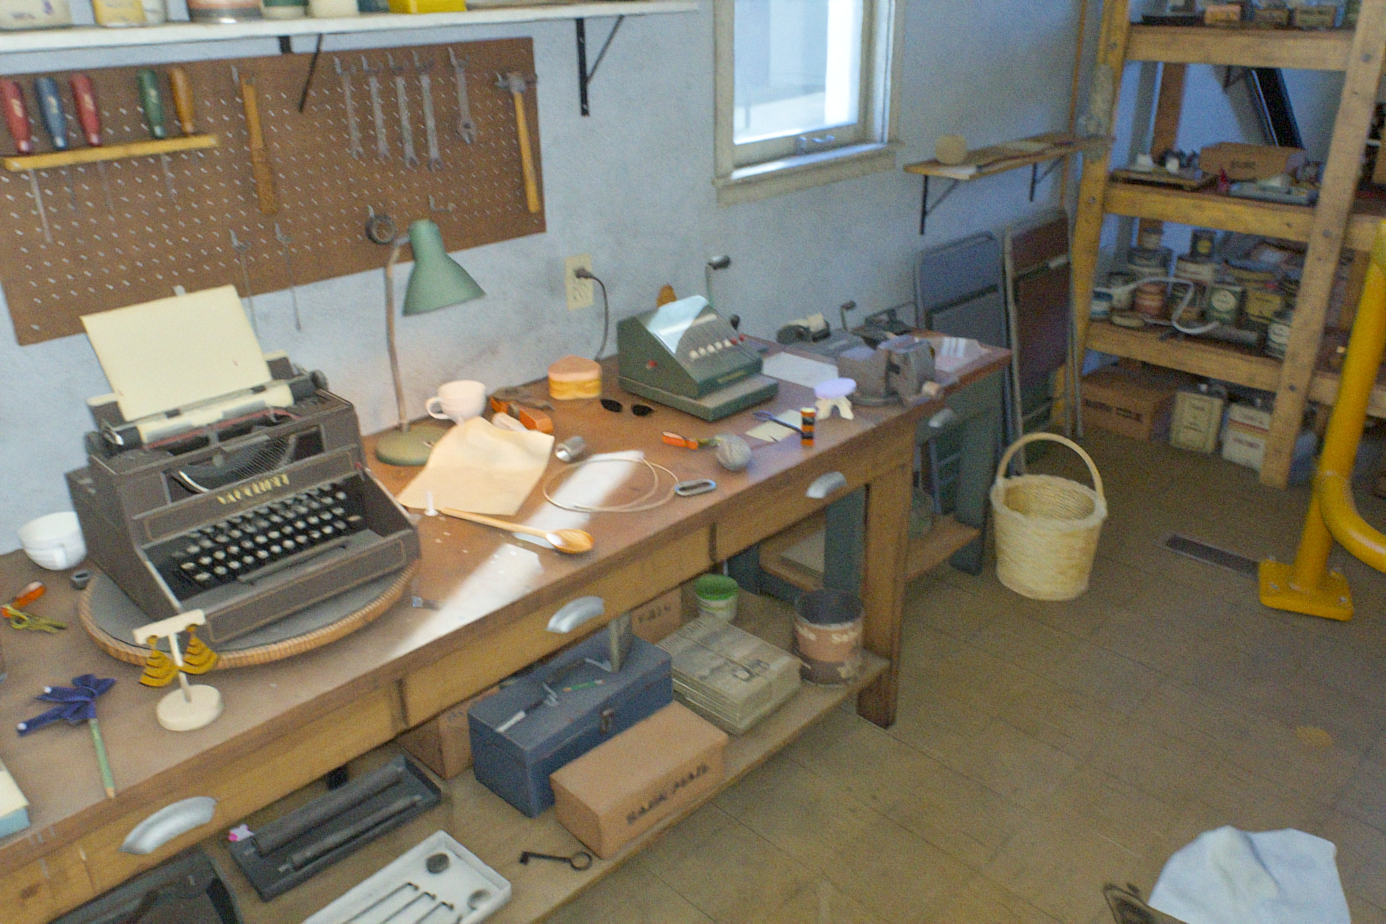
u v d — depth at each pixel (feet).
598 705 7.030
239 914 5.608
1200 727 8.597
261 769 4.497
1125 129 13.524
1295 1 12.092
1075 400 13.260
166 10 5.164
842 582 9.107
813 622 7.877
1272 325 12.202
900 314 11.048
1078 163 12.887
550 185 7.470
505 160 7.059
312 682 4.582
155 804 4.198
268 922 6.146
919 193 10.688
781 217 9.302
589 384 7.466
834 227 9.868
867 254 10.350
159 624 4.208
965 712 8.802
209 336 5.344
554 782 6.671
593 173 7.709
